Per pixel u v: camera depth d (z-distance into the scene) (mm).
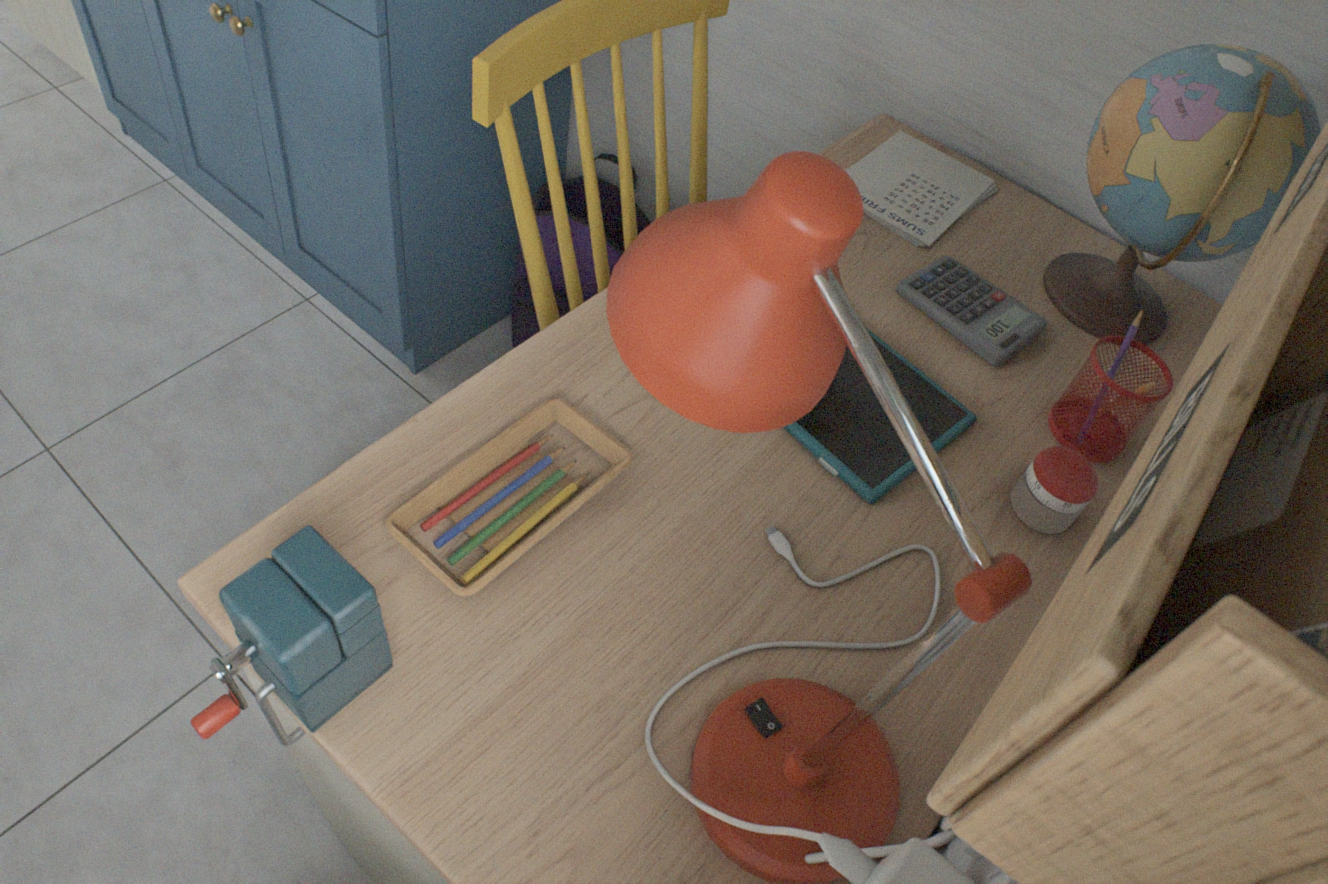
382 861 931
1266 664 169
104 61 2002
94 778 1246
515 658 665
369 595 558
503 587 701
